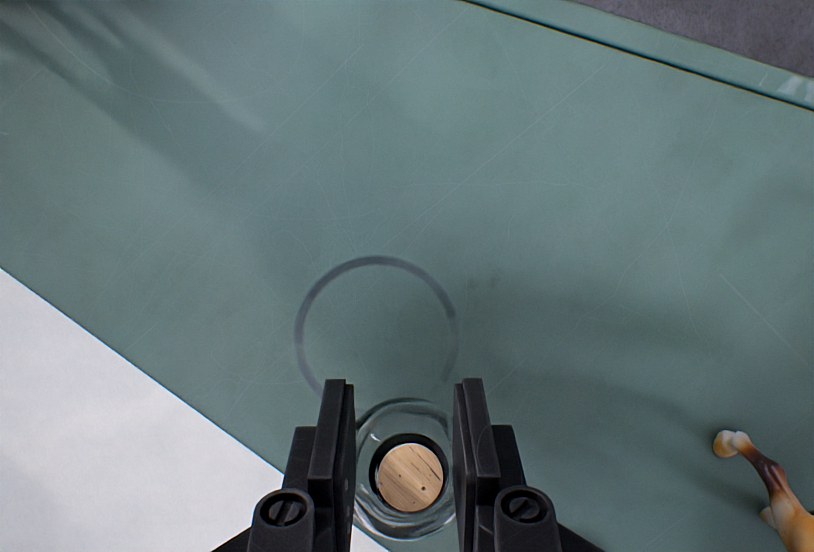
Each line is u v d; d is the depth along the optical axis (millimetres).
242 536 135
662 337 326
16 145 300
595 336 324
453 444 179
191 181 306
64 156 301
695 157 319
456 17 307
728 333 328
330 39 304
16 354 306
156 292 309
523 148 314
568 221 318
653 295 324
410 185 312
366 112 308
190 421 314
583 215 318
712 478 334
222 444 316
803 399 333
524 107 312
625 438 329
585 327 323
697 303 326
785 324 329
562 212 318
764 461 289
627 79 314
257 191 308
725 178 321
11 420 309
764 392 332
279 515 135
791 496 272
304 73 305
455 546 329
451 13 306
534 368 323
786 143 322
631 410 328
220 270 310
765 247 325
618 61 313
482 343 321
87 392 310
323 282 313
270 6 301
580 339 324
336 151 309
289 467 154
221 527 319
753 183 322
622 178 318
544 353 323
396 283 316
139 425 313
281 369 316
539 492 139
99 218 304
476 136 312
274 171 308
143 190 305
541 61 311
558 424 327
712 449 333
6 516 313
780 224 325
